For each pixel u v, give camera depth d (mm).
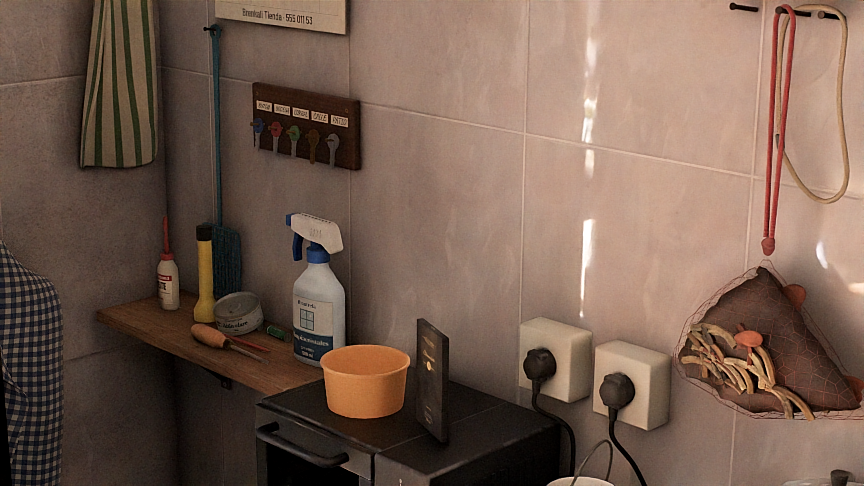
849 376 1436
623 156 1633
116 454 2365
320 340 1974
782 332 1445
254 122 2079
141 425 2391
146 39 2160
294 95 2021
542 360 1705
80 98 2180
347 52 1944
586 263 1704
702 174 1558
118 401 2347
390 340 1992
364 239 1992
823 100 1433
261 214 2155
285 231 2120
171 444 2446
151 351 2376
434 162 1861
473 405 1779
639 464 1702
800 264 1489
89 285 2260
